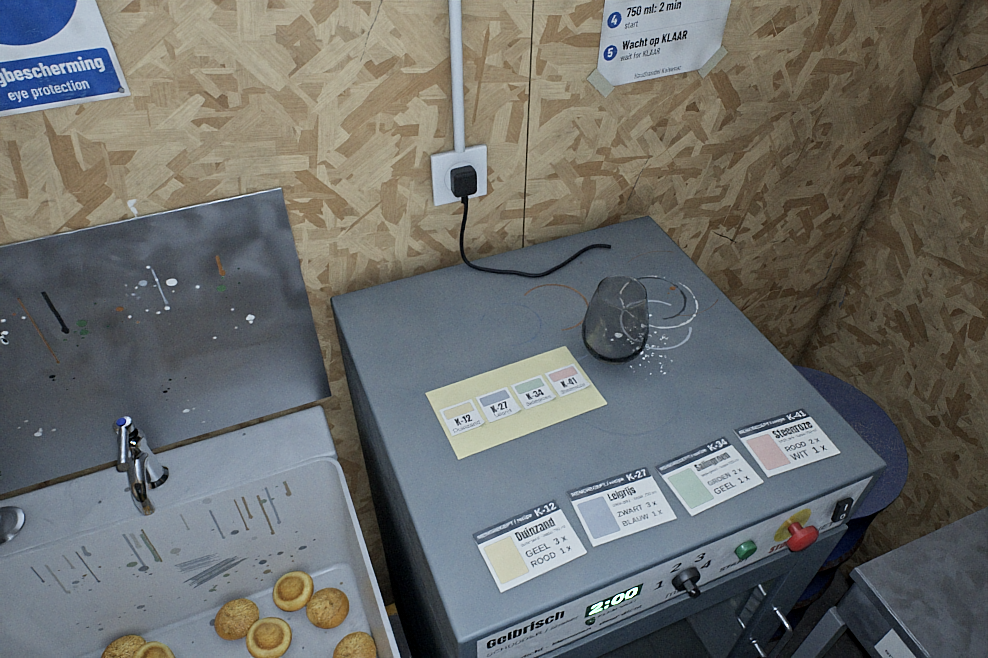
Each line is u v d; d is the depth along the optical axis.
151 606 1.221
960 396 1.431
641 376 0.958
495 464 0.856
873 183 1.456
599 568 0.763
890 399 1.604
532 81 0.984
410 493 0.827
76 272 0.904
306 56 0.841
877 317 1.575
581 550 0.775
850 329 1.660
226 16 0.779
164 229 0.912
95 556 1.095
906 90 1.304
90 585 1.130
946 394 1.461
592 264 1.126
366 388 0.940
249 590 1.301
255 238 0.972
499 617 0.724
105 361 1.009
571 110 1.042
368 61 0.874
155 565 1.161
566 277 1.103
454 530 0.793
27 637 1.132
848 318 1.656
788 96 1.196
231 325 1.054
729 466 0.854
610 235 1.180
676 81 1.082
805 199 1.402
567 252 1.147
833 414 0.914
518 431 0.890
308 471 1.164
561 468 0.853
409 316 1.038
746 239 1.414
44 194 0.829
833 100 1.246
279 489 1.164
